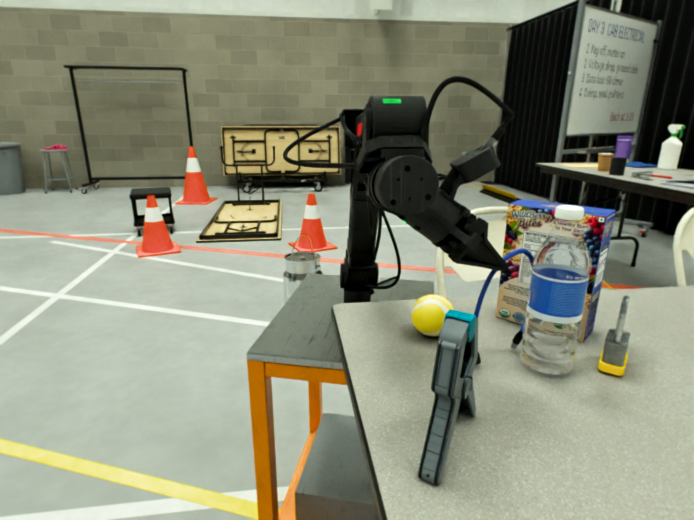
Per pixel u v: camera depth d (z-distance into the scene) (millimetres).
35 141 6692
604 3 4865
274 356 822
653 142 4256
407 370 610
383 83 7082
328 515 1020
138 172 7010
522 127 6569
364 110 517
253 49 6694
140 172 7013
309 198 3690
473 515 389
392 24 6839
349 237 880
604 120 3671
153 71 6611
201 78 6722
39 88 6490
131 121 6776
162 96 6727
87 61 6464
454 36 7008
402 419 511
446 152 7551
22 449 1500
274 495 944
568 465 445
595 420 511
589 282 659
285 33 6685
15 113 6547
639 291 889
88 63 6473
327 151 6924
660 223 4259
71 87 6538
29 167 6788
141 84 6642
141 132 6840
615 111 3738
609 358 597
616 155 3321
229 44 6633
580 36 3179
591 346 675
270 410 885
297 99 6987
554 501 403
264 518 949
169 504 1287
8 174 6280
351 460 1112
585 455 458
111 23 6361
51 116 6618
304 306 1035
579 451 463
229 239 3990
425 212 524
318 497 1009
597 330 726
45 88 6500
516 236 716
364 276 936
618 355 589
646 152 4394
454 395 411
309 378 825
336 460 1111
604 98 3585
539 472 436
